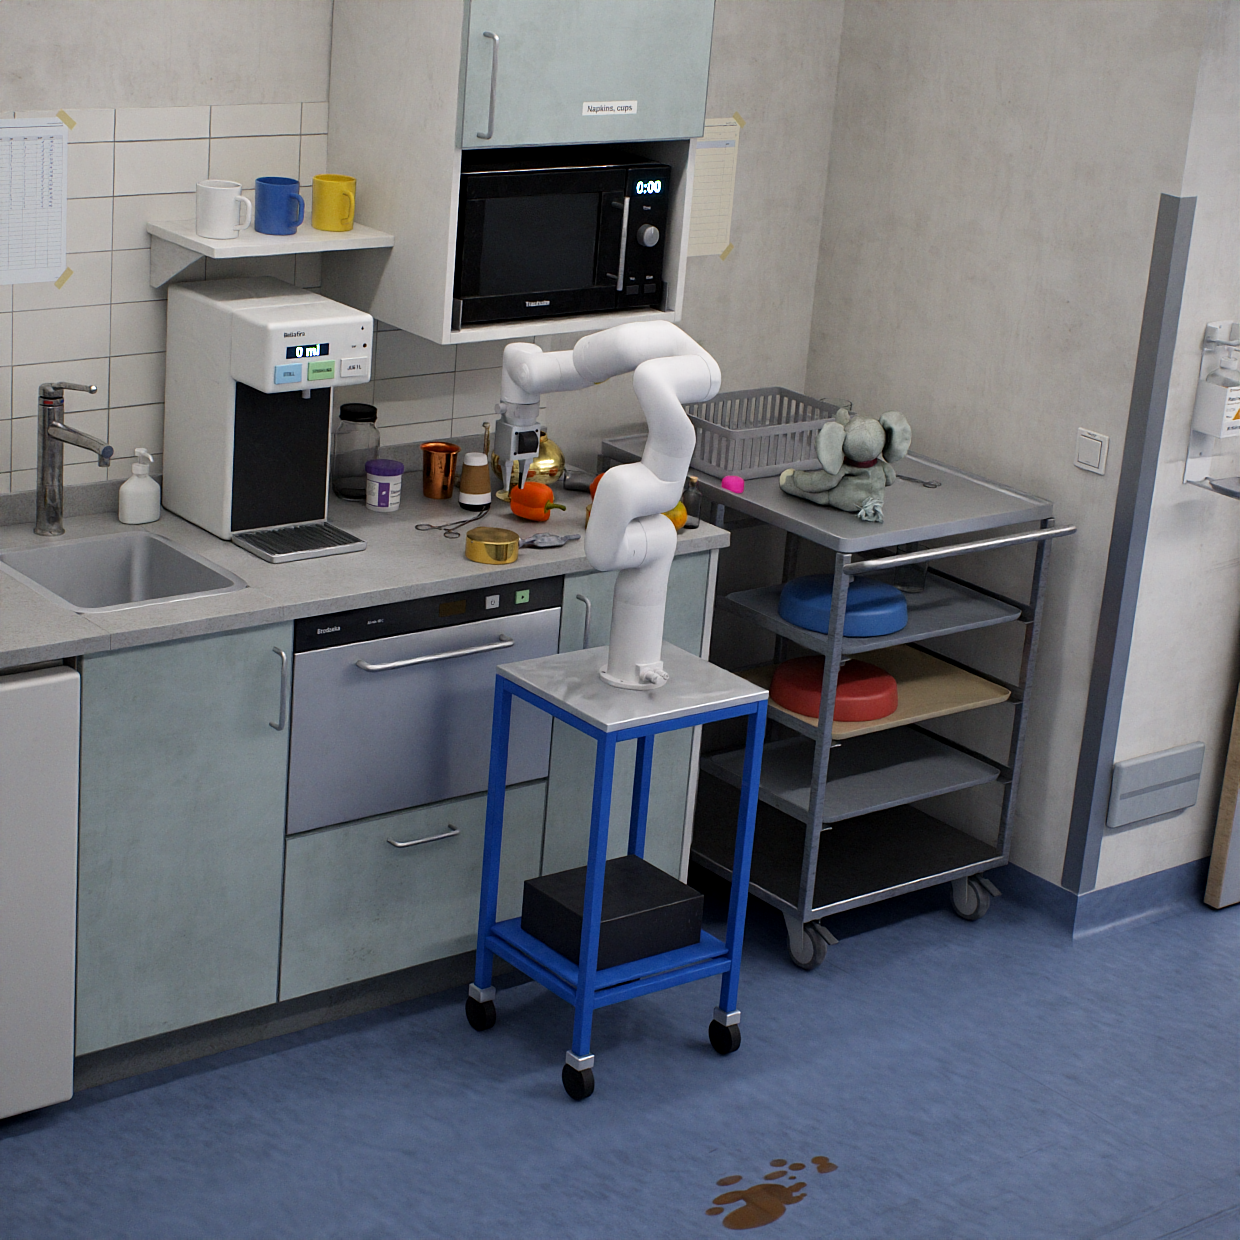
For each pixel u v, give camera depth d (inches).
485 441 214.86
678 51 204.08
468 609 199.24
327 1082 197.45
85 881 185.21
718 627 249.76
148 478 202.01
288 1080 197.26
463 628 199.48
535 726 206.89
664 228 210.13
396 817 201.02
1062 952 228.52
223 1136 189.06
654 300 211.69
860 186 238.26
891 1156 193.89
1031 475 227.41
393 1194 183.65
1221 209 214.79
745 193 235.94
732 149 233.45
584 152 210.88
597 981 196.95
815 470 227.28
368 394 216.80
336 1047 202.56
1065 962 226.71
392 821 200.89
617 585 194.86
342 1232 178.68
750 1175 189.81
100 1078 194.20
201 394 199.22
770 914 231.00
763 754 229.83
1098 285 218.86
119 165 196.78
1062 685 228.05
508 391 202.38
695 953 202.65
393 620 195.13
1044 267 223.05
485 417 224.99
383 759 198.42
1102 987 222.77
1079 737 227.38
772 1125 196.74
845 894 221.19
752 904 232.63
